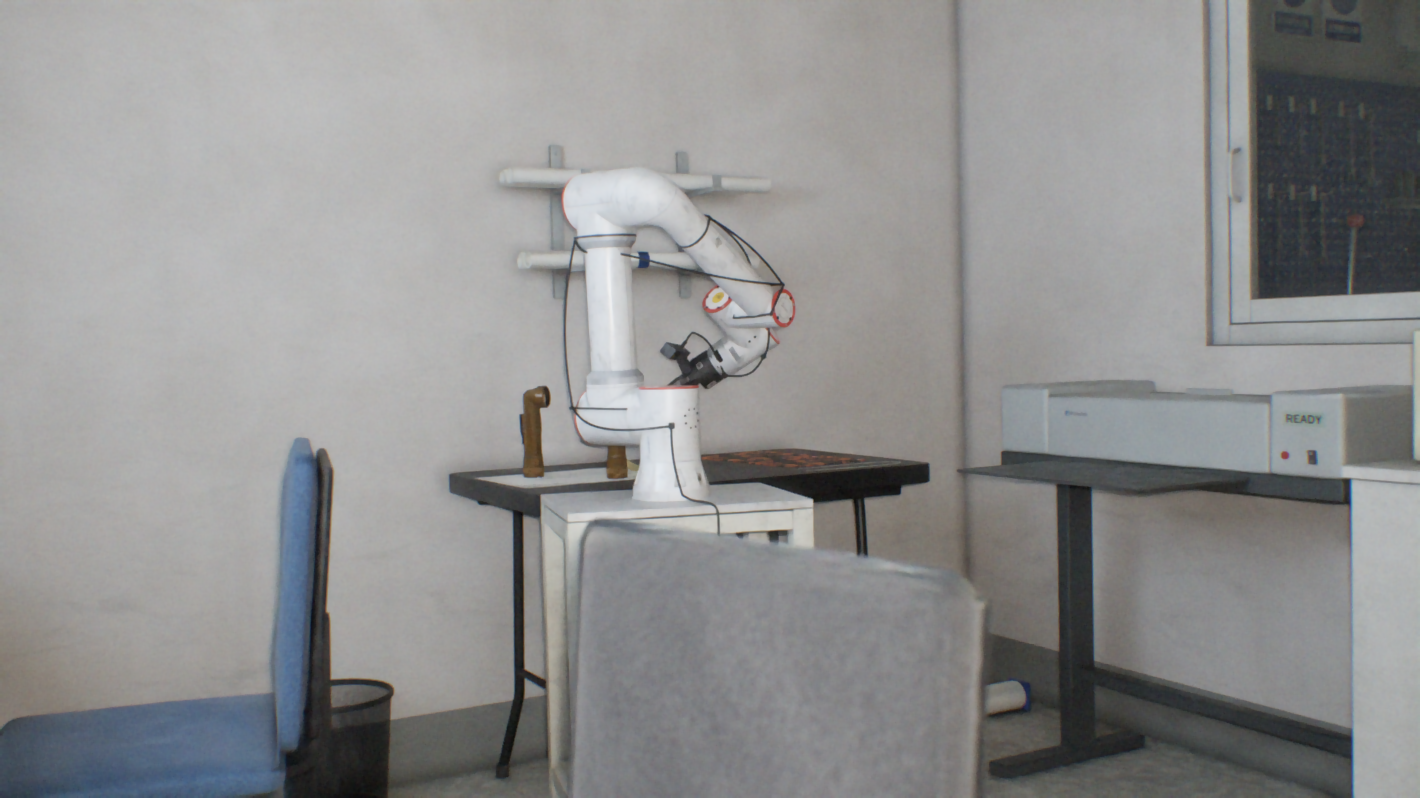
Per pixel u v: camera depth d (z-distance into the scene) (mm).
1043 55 3704
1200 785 3091
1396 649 2289
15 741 2031
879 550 3916
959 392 4047
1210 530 3275
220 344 3019
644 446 2563
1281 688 3116
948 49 3998
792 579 933
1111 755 3326
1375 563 2316
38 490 2848
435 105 3246
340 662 3165
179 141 2968
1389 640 2300
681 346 3005
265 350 3067
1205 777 3145
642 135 3516
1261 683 3164
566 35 3407
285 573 1945
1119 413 2916
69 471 2876
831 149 3804
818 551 935
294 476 1934
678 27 3560
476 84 3295
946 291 4014
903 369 3943
